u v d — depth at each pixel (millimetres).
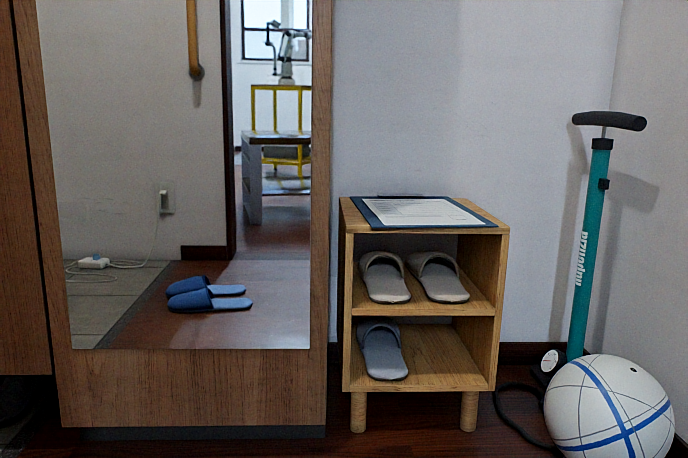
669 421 847
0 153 814
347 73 1157
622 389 850
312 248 872
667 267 996
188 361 908
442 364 1088
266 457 971
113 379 910
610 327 1186
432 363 1092
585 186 1241
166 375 912
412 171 1214
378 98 1172
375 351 1105
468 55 1160
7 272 857
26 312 875
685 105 952
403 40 1146
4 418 1035
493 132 1202
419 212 1023
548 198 1243
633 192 1105
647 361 1054
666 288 999
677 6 975
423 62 1159
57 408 1108
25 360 894
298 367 920
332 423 1077
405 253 1259
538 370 1275
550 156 1220
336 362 1306
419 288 1075
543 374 1257
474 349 1103
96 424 928
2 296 866
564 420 881
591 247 1100
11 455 962
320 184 848
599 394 855
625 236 1132
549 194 1241
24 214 837
